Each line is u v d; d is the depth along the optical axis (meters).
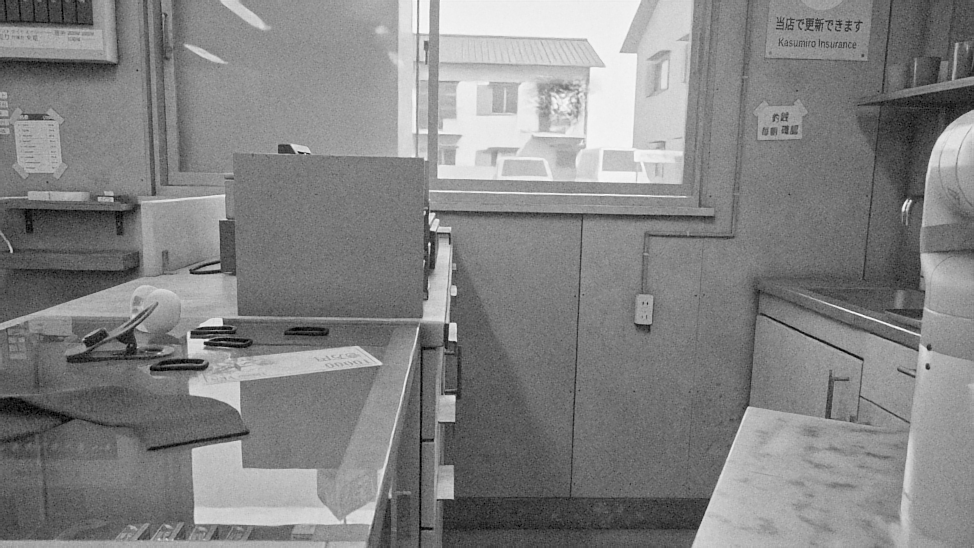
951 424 0.517
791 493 0.600
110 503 0.873
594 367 2.079
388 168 0.841
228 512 0.879
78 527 0.813
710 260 2.047
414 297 0.866
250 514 0.881
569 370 2.078
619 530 2.147
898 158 2.022
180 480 0.873
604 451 2.119
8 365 2.006
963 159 0.493
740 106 1.985
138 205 1.955
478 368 2.065
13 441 1.858
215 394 0.859
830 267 2.065
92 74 1.900
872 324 1.460
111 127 1.922
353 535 0.361
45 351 0.842
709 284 2.057
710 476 2.145
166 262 1.188
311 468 0.878
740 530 0.534
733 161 2.007
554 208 1.986
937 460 0.527
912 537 0.529
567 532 2.128
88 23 1.808
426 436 0.881
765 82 1.978
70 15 1.802
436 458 0.968
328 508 0.389
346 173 0.840
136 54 1.897
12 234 1.953
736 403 2.114
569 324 2.057
